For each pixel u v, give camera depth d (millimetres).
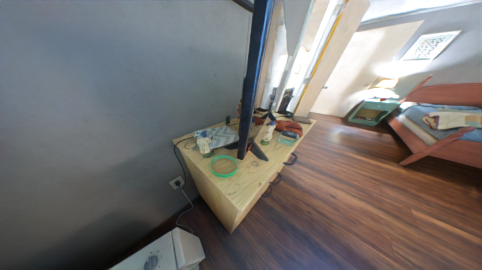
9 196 233
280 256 583
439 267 521
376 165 1179
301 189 941
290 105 1696
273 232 678
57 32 182
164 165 497
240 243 634
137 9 229
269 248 613
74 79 219
